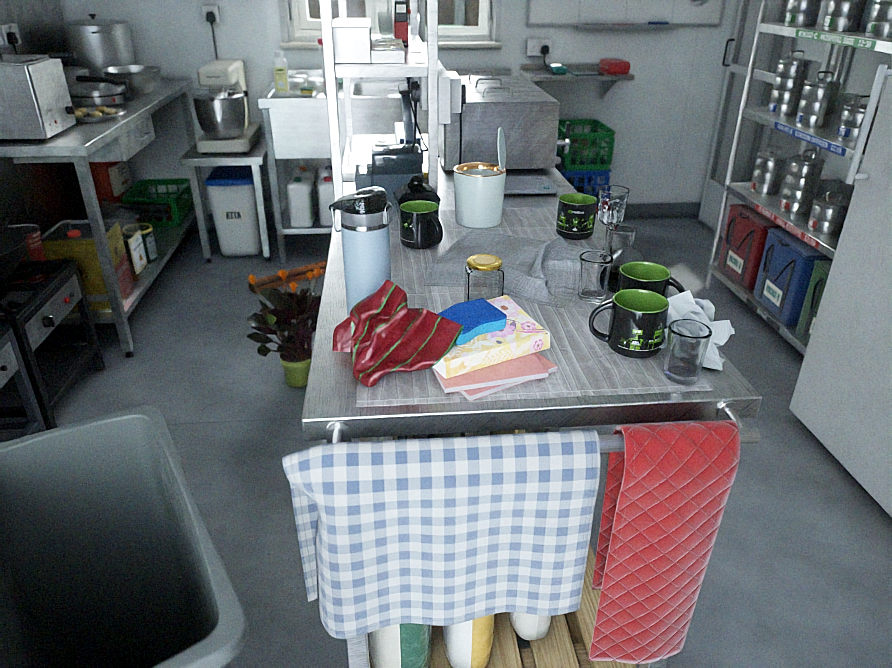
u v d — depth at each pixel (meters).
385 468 0.926
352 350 1.102
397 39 1.970
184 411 2.577
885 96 1.993
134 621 1.203
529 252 1.560
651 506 0.996
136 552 1.150
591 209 1.601
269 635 1.717
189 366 2.867
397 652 1.374
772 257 3.013
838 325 2.241
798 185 2.874
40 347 2.754
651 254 4.022
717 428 0.967
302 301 2.672
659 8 3.980
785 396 2.692
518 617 1.536
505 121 2.091
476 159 2.138
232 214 3.804
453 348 1.065
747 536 2.026
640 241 4.213
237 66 3.670
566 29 3.997
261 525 2.054
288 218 3.944
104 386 2.727
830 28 2.626
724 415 1.046
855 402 2.174
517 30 3.975
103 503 1.086
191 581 1.112
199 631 1.211
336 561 0.972
